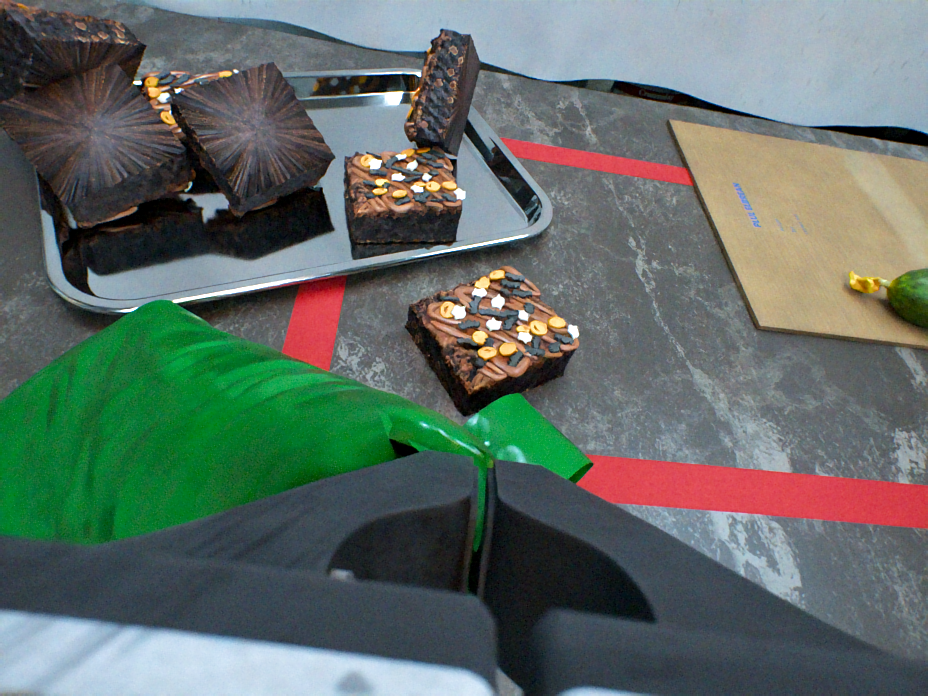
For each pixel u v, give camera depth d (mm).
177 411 161
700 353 400
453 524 73
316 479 102
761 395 385
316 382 135
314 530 58
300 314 357
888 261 509
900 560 323
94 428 194
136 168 355
